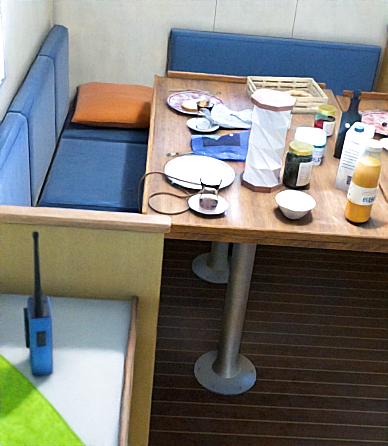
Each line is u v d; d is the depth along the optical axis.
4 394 1.083
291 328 2.686
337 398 2.392
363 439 2.248
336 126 2.509
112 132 2.932
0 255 1.248
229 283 2.221
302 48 3.132
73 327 1.232
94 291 1.295
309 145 2.040
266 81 2.793
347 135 2.012
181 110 2.472
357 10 3.124
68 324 1.238
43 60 2.644
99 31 3.156
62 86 2.926
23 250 1.243
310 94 2.652
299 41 3.142
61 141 2.835
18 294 1.296
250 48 3.125
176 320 2.665
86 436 1.031
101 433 1.038
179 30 3.122
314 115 2.578
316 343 2.624
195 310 2.726
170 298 2.776
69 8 3.099
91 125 2.910
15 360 1.151
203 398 2.337
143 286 1.291
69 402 1.084
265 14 3.127
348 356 2.579
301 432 2.249
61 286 1.288
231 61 3.154
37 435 1.022
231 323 2.285
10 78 2.304
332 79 3.208
